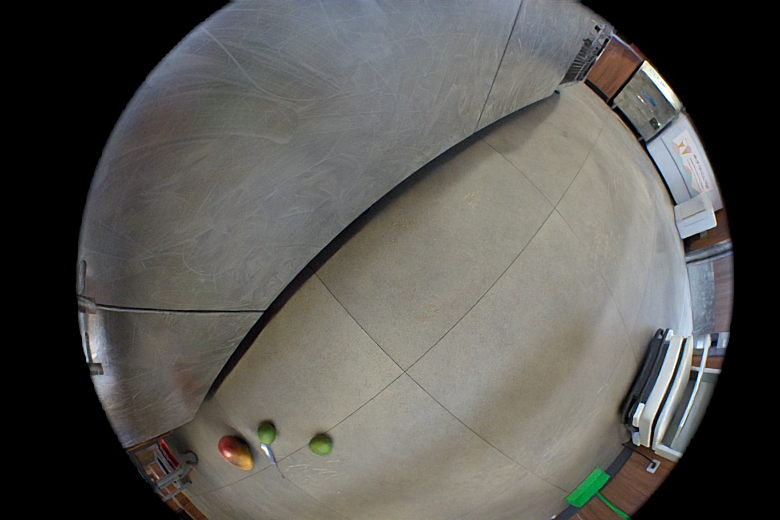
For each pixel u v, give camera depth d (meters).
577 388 0.436
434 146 0.326
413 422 0.435
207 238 0.129
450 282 0.478
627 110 0.507
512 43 0.129
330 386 0.446
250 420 0.423
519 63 0.189
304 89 0.097
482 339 0.461
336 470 0.409
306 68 0.079
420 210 0.500
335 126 0.155
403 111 0.196
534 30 0.091
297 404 0.438
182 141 0.050
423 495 0.395
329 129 0.154
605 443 0.385
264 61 0.051
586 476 0.357
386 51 0.101
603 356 0.447
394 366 0.454
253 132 0.097
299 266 0.324
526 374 0.448
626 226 0.508
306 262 0.334
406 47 0.104
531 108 0.572
